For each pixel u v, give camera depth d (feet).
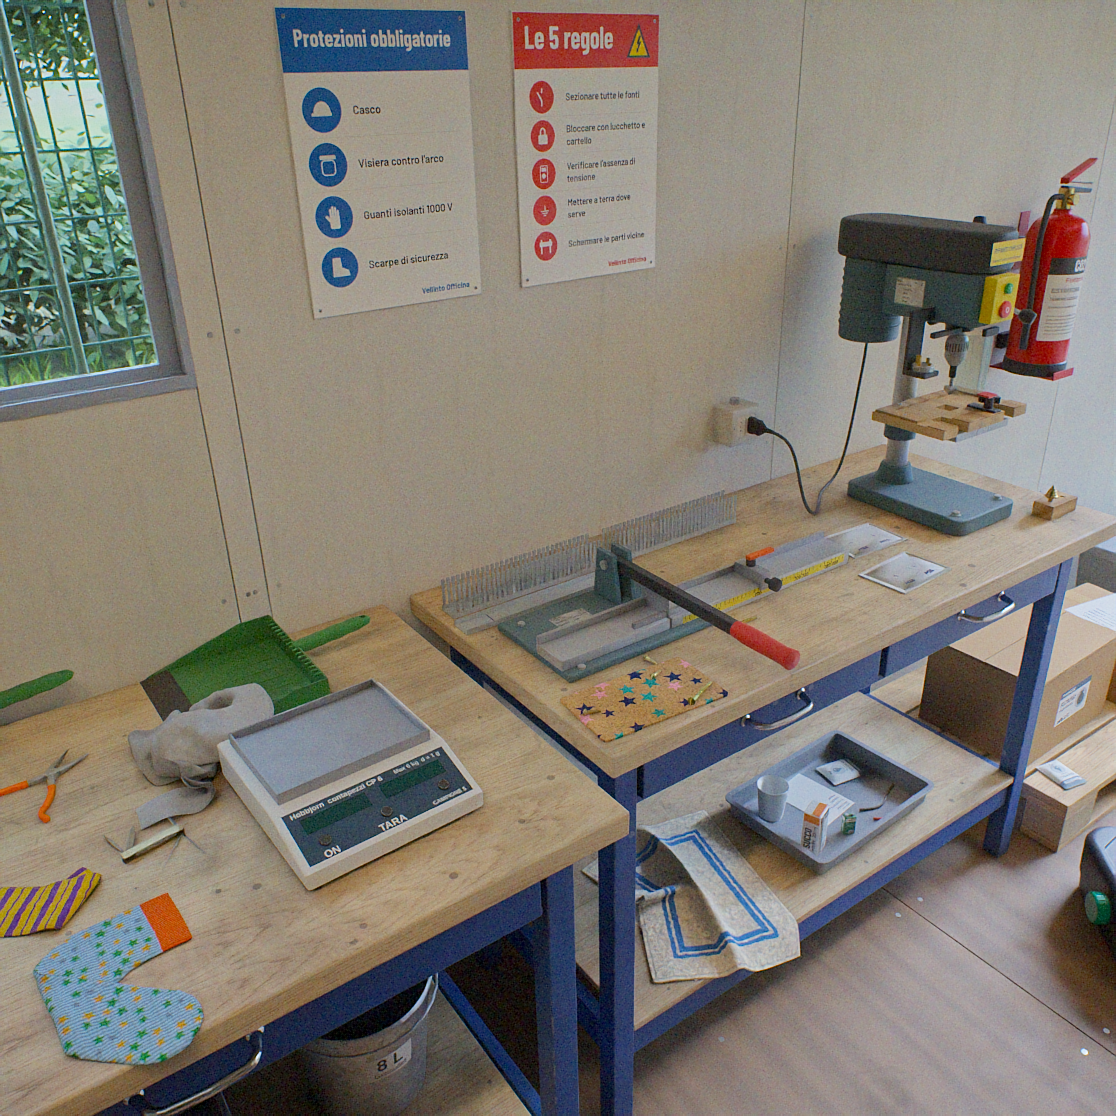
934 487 6.920
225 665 5.186
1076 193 7.789
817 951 7.115
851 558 6.190
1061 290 7.949
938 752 7.857
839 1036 6.483
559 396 6.044
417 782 4.063
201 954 3.472
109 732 4.688
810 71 6.313
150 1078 3.140
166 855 3.926
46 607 4.711
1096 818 8.212
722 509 6.795
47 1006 3.252
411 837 3.926
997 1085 6.145
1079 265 7.894
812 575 5.962
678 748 4.983
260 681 5.034
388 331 5.243
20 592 4.619
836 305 7.218
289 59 4.491
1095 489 10.626
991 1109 6.004
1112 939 6.956
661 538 6.361
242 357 4.842
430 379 5.487
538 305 5.731
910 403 6.615
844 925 7.327
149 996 3.299
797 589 5.834
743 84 6.040
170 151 4.349
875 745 7.957
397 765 4.116
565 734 4.737
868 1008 6.672
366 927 3.567
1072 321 8.124
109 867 3.872
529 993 6.844
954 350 6.356
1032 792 7.986
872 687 9.358
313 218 4.800
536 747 4.507
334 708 4.461
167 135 4.321
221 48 4.326
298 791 3.922
